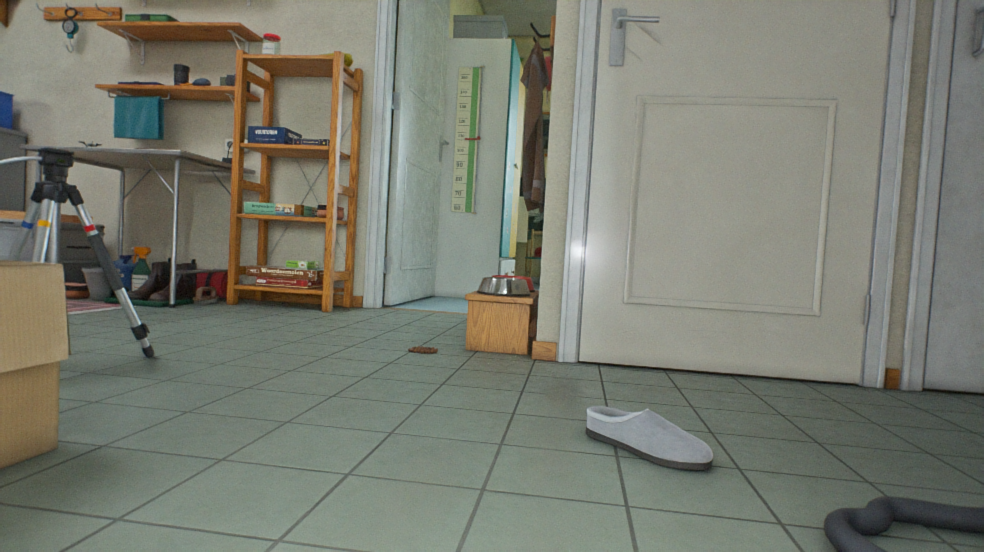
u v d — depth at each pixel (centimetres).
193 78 317.7
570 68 181.4
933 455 109.6
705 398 145.3
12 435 80.7
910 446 114.6
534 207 201.7
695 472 93.6
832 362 172.4
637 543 69.1
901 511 78.2
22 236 137.9
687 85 175.5
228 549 62.5
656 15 176.1
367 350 184.3
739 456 102.6
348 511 73.0
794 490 88.4
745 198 174.3
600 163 179.9
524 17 606.5
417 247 358.9
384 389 135.8
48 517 67.2
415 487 81.5
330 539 65.9
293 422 107.3
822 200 171.1
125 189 325.6
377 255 306.3
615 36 177.4
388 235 317.6
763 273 174.3
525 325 192.0
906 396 161.6
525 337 192.2
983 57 165.4
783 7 171.1
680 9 175.1
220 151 316.9
